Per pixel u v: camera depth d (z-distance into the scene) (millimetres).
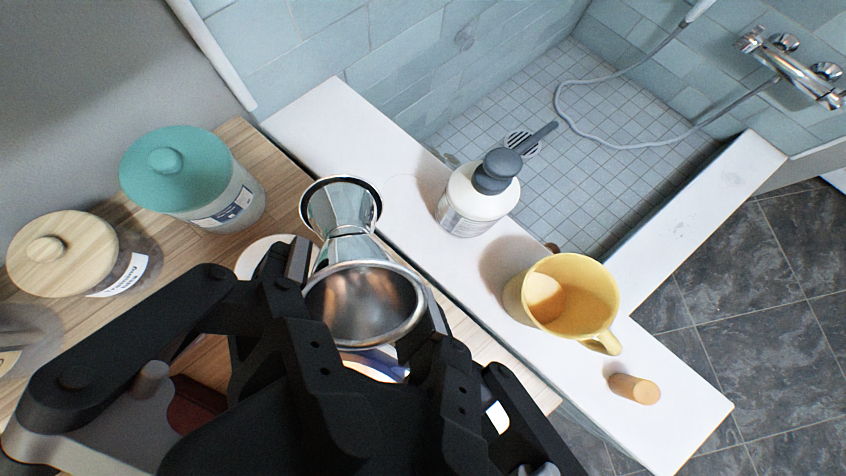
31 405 67
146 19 359
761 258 1463
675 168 1214
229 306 118
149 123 460
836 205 1532
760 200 1523
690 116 1243
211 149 395
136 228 503
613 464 1264
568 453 127
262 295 122
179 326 94
